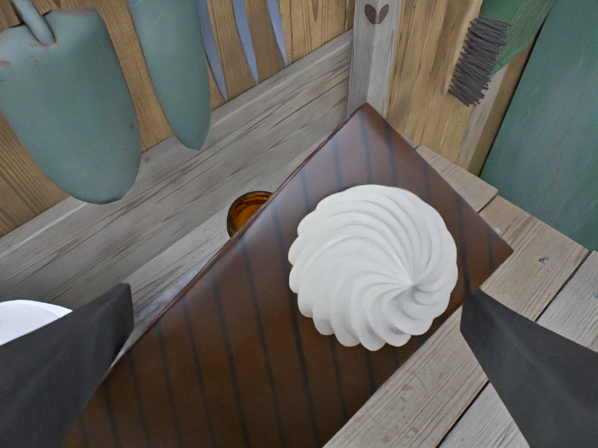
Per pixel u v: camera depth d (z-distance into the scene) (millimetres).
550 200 1378
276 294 113
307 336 114
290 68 550
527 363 92
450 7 758
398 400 450
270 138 577
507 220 575
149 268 543
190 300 112
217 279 112
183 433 115
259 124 546
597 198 1265
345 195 101
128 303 125
